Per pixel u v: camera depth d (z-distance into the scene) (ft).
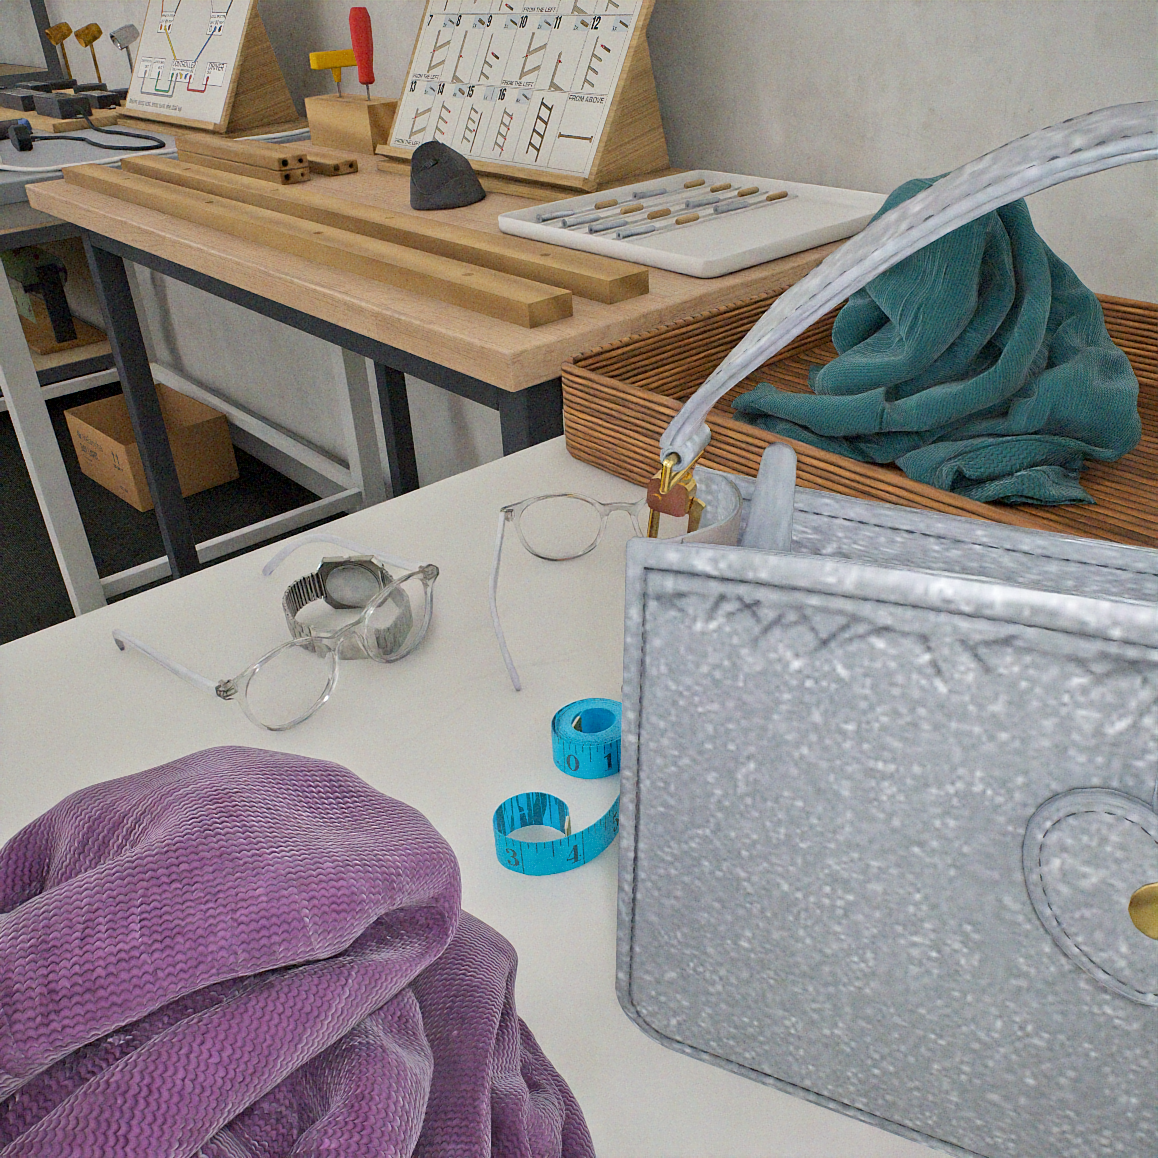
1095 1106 0.984
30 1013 0.760
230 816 0.883
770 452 0.940
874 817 0.964
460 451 6.932
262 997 0.822
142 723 1.790
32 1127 0.746
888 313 2.337
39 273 10.611
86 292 11.623
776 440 2.085
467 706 1.783
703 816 1.039
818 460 2.020
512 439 3.099
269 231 3.804
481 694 1.810
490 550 2.241
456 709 1.778
